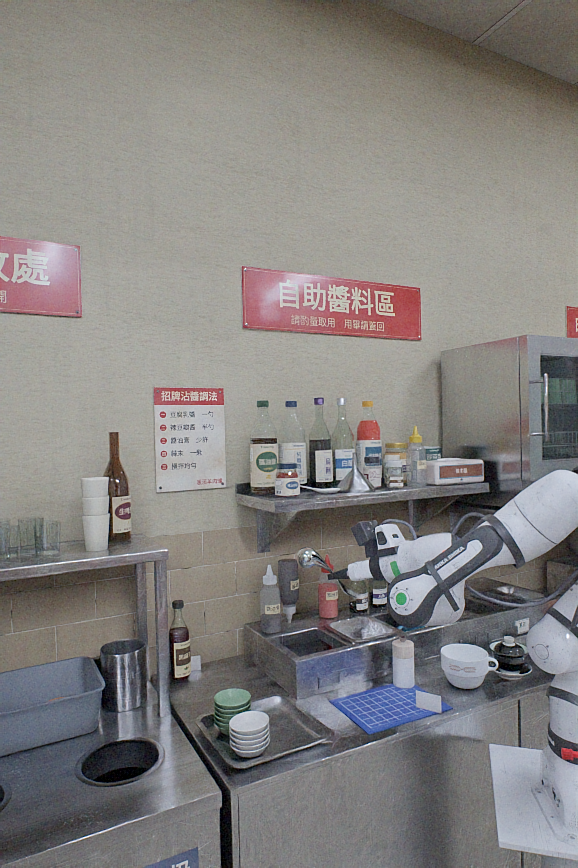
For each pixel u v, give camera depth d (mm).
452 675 1453
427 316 2074
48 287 1470
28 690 1408
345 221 1908
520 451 1759
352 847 1204
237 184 1725
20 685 1401
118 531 1446
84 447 1515
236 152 1724
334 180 1889
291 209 1812
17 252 1437
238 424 1723
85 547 1353
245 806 1090
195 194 1663
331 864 1180
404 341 2023
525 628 1800
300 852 1146
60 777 1121
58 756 1195
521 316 2306
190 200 1656
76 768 1149
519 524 1016
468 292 2169
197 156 1666
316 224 1855
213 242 1688
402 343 2019
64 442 1492
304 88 1837
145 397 1592
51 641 1475
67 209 1498
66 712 1252
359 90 1938
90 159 1526
